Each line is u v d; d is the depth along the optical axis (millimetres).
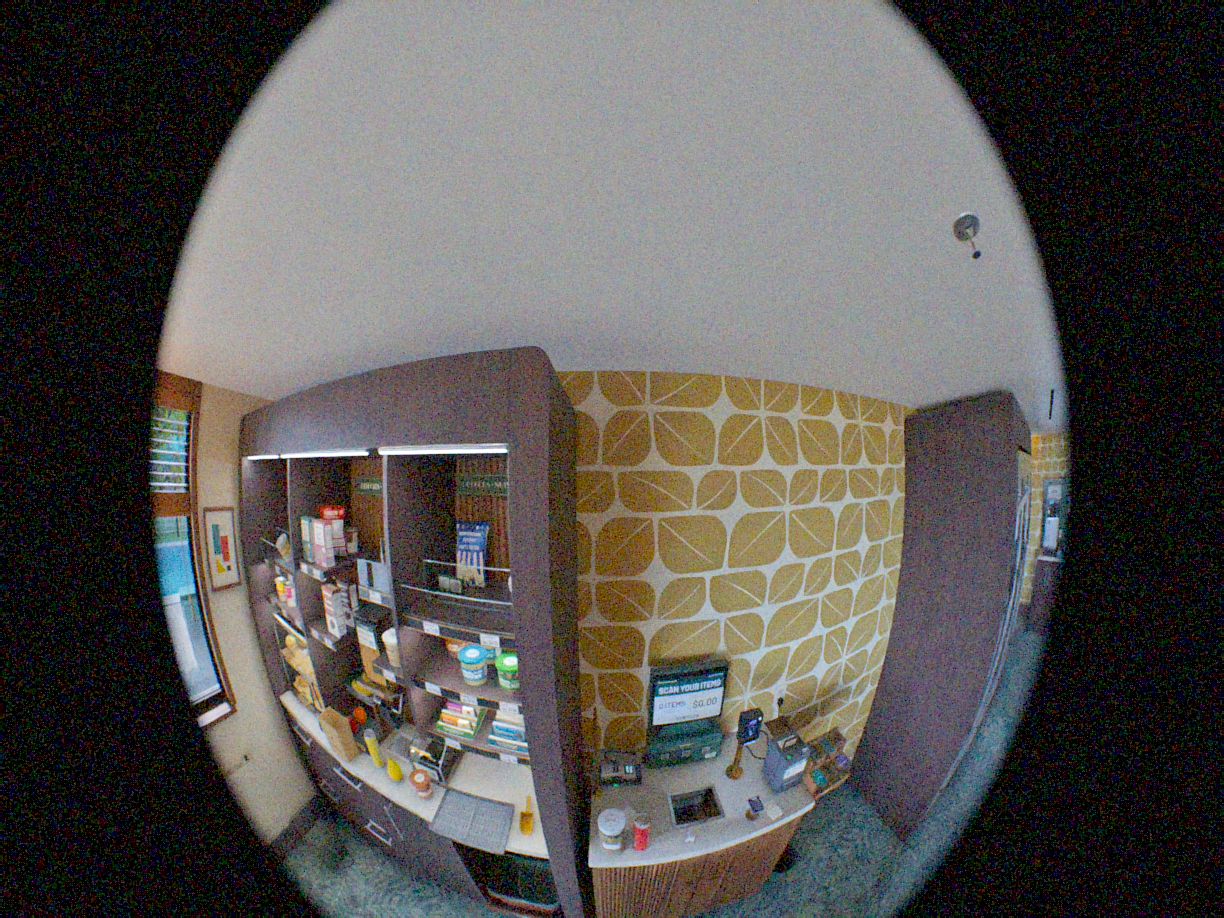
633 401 1144
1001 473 368
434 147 224
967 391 640
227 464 469
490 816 640
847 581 1143
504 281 553
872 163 172
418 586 800
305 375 734
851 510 1152
